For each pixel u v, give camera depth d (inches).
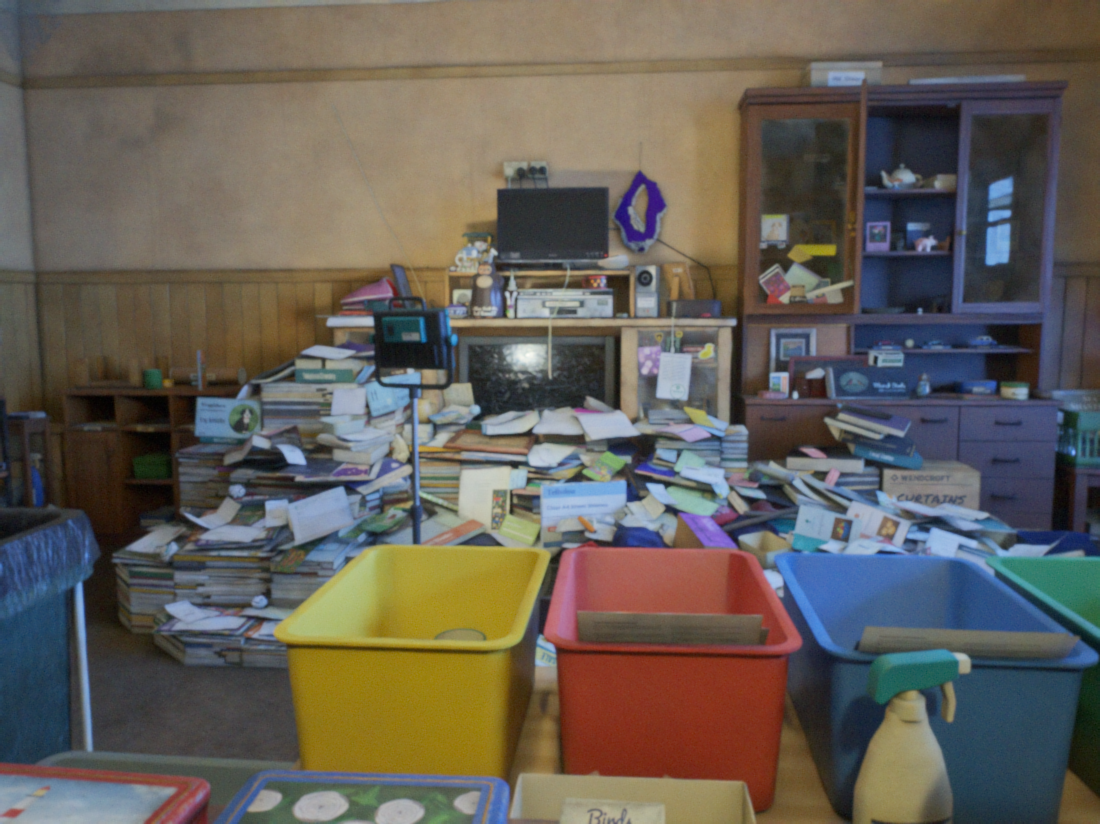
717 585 52.71
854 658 36.60
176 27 168.90
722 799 36.49
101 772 22.22
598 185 165.60
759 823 38.34
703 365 149.11
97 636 118.40
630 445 144.81
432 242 169.43
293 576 116.20
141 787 21.45
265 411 146.55
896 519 118.77
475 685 38.62
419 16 164.86
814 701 42.47
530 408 155.69
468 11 164.01
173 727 92.14
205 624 111.04
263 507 129.48
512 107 165.31
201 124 170.61
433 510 135.14
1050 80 156.92
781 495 132.87
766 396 149.94
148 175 172.63
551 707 49.74
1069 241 159.70
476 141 166.58
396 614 54.10
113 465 161.28
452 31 164.66
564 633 43.30
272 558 116.70
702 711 38.37
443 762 39.41
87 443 161.47
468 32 164.44
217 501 140.37
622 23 161.95
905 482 137.34
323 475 128.30
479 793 21.13
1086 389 160.02
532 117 165.21
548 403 155.32
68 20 170.50
